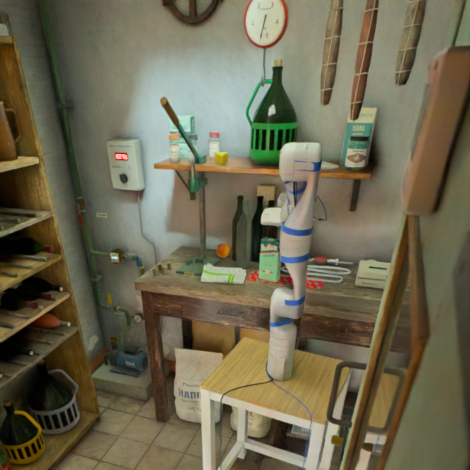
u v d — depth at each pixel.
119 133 2.101
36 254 1.885
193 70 1.842
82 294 2.619
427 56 1.566
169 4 1.719
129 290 2.624
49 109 2.079
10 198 1.805
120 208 2.330
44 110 2.051
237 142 1.945
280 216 1.611
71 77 2.027
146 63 1.887
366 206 1.917
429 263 0.257
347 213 1.960
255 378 1.566
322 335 1.805
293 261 1.274
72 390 2.324
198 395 2.322
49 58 2.012
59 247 1.865
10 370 1.793
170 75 1.882
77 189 2.278
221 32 1.732
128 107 2.018
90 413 2.442
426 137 0.248
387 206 1.889
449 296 0.167
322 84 1.339
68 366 2.293
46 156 2.121
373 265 1.856
